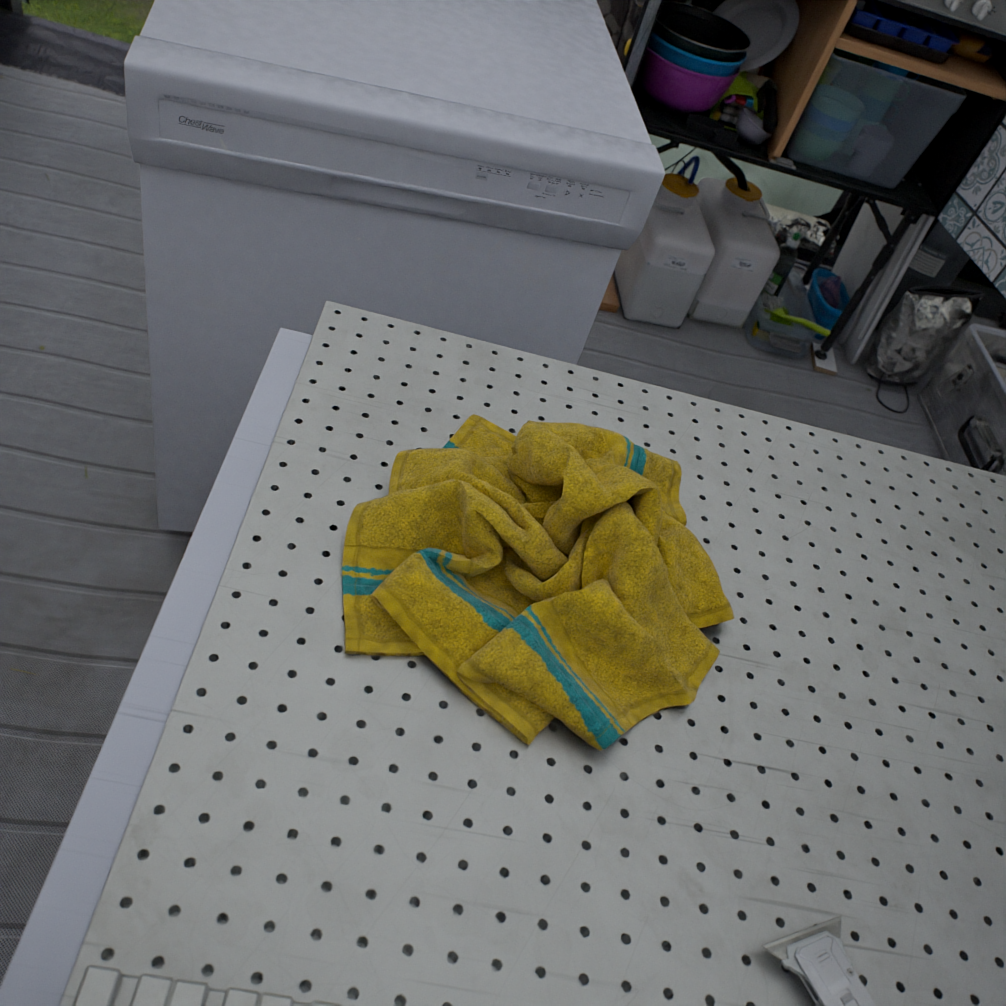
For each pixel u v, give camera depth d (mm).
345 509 680
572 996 494
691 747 619
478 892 518
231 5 1088
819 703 672
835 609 741
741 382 2385
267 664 580
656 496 639
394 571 618
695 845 572
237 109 987
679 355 2396
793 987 528
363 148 1036
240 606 603
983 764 673
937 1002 544
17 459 1646
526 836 548
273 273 1182
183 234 1128
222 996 424
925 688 712
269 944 474
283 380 759
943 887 596
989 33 1857
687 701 630
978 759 675
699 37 2088
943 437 2410
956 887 599
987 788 659
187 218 1113
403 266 1191
